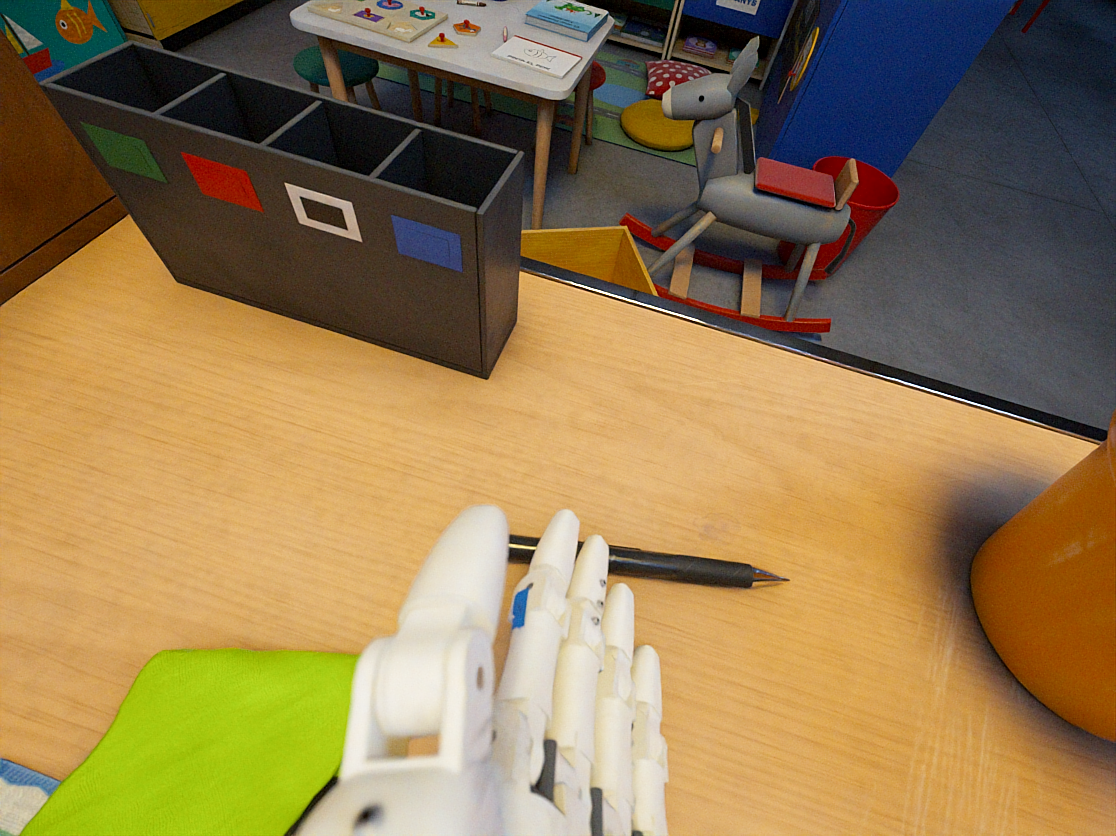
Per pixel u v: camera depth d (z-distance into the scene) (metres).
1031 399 1.614
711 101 1.212
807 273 1.465
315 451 0.226
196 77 0.217
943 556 0.236
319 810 0.051
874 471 0.259
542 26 1.490
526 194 1.891
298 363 0.251
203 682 0.160
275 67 2.178
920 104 1.538
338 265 0.222
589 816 0.112
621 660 0.165
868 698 0.197
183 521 0.202
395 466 0.227
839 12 1.424
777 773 0.180
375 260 0.212
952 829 0.177
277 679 0.163
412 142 0.202
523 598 0.143
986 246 2.090
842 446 0.265
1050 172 2.555
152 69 0.220
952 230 2.127
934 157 2.486
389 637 0.066
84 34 1.793
